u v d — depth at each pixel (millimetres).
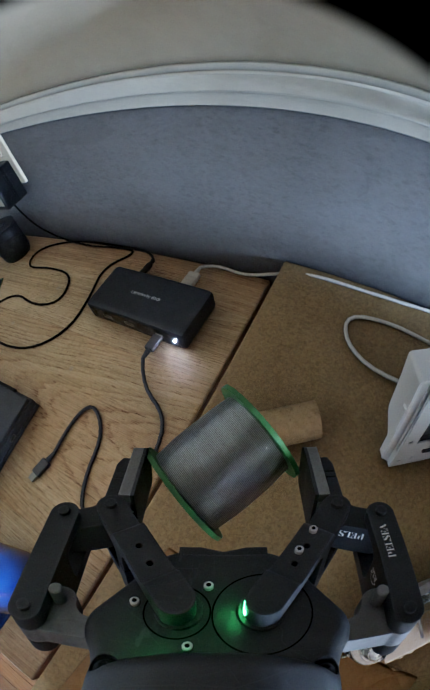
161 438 412
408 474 286
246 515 315
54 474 429
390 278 357
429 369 195
